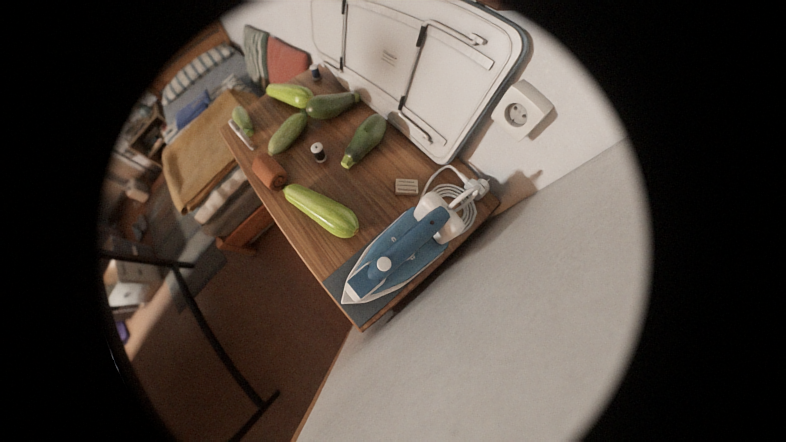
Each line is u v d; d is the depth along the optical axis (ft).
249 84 3.187
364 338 1.320
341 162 1.277
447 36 0.651
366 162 1.381
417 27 0.705
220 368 3.647
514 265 0.558
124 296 2.951
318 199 1.145
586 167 0.580
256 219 3.244
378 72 1.129
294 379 3.645
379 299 1.206
